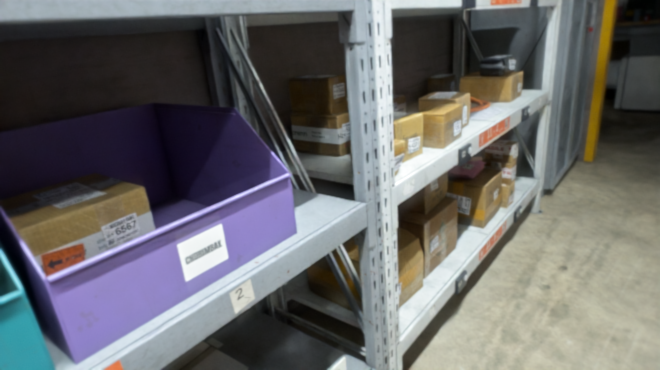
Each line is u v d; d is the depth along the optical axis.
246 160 0.837
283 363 1.143
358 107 0.858
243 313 1.366
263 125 1.128
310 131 1.313
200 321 0.622
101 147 0.905
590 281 1.703
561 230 2.118
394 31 1.855
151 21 0.963
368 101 0.875
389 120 0.967
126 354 0.538
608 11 2.676
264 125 1.112
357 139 0.889
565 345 1.389
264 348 1.204
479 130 1.453
